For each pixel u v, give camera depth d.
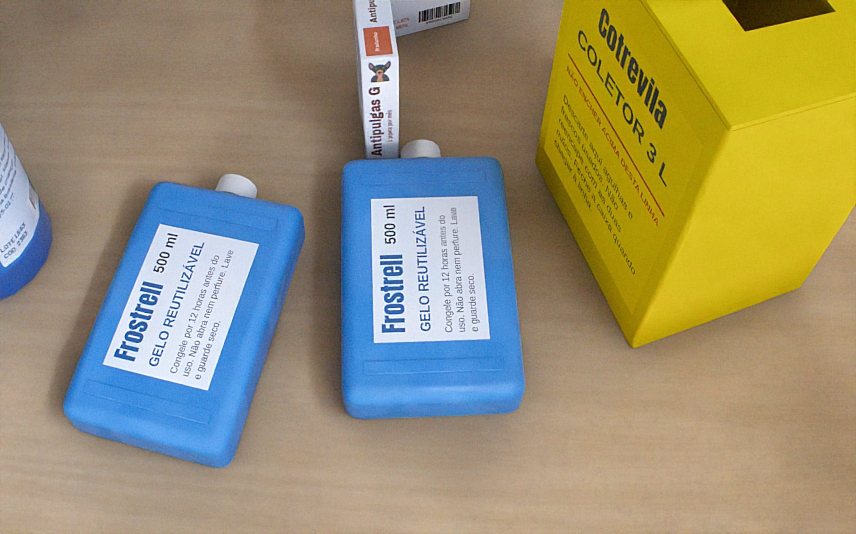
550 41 0.653
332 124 0.609
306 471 0.489
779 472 0.493
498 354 0.491
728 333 0.537
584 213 0.539
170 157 0.593
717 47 0.382
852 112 0.387
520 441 0.501
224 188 0.548
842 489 0.487
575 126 0.513
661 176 0.431
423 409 0.490
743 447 0.501
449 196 0.542
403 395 0.481
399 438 0.501
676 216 0.429
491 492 0.486
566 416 0.509
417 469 0.492
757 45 0.384
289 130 0.606
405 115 0.614
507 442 0.501
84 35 0.650
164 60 0.637
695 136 0.389
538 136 0.608
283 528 0.473
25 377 0.511
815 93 0.371
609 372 0.523
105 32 0.651
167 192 0.539
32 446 0.490
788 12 0.481
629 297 0.510
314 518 0.476
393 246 0.523
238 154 0.595
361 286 0.510
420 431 0.503
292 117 0.612
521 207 0.579
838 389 0.519
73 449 0.490
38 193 0.577
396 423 0.505
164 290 0.505
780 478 0.491
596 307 0.544
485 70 0.637
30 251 0.528
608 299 0.542
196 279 0.509
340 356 0.525
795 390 0.519
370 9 0.519
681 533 0.475
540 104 0.622
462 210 0.537
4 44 0.646
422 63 0.639
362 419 0.506
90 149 0.596
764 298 0.544
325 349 0.527
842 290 0.554
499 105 0.621
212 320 0.497
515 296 0.516
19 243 0.515
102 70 0.632
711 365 0.526
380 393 0.480
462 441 0.500
